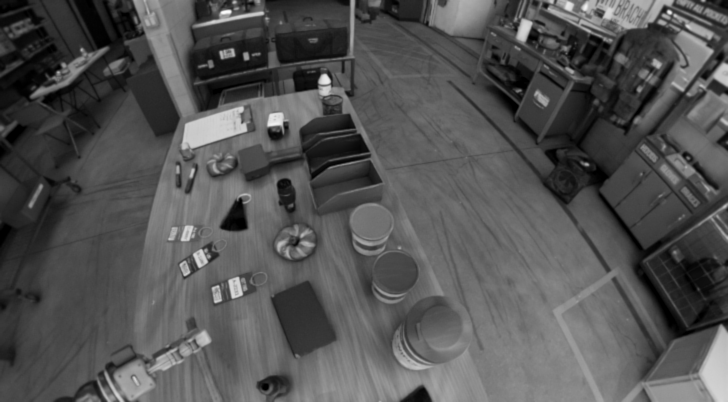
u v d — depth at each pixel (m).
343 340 0.543
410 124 2.500
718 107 1.078
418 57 3.677
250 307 0.567
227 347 0.505
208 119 0.995
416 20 5.188
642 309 1.433
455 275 1.582
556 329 1.374
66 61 3.505
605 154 2.338
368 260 0.665
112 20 4.921
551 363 1.248
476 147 2.369
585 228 1.879
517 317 1.425
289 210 0.723
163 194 0.745
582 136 2.518
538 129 2.429
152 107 2.010
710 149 1.277
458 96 2.971
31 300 1.071
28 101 2.482
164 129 2.240
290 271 0.631
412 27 4.843
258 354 0.505
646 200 1.622
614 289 1.540
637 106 1.430
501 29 2.523
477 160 2.254
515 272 1.610
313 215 0.736
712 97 1.100
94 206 1.677
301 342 0.515
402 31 4.567
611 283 1.571
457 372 0.509
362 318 0.576
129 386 0.246
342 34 2.187
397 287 0.529
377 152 2.210
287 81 2.769
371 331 0.559
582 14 1.857
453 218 1.846
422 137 2.385
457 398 0.475
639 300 1.479
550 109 2.207
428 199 1.935
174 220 0.689
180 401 0.416
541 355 1.280
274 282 0.610
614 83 1.548
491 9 4.251
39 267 1.272
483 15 4.339
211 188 0.772
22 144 2.204
